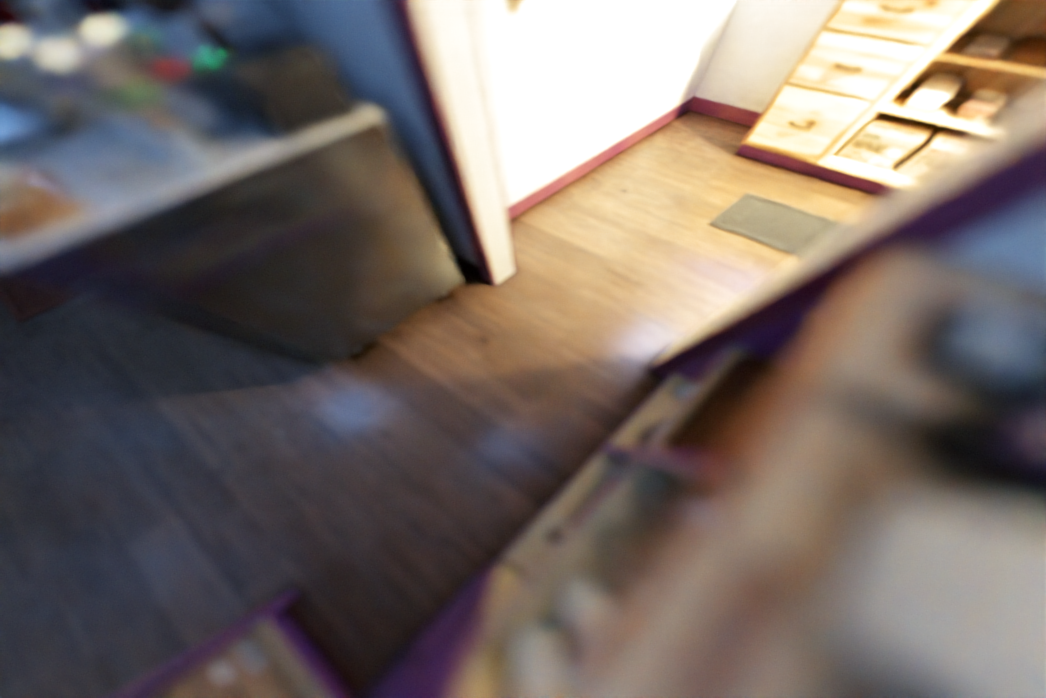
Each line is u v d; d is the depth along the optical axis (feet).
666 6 4.697
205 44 2.255
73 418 4.049
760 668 0.704
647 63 5.369
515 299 4.885
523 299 4.882
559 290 4.959
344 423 3.944
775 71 6.365
